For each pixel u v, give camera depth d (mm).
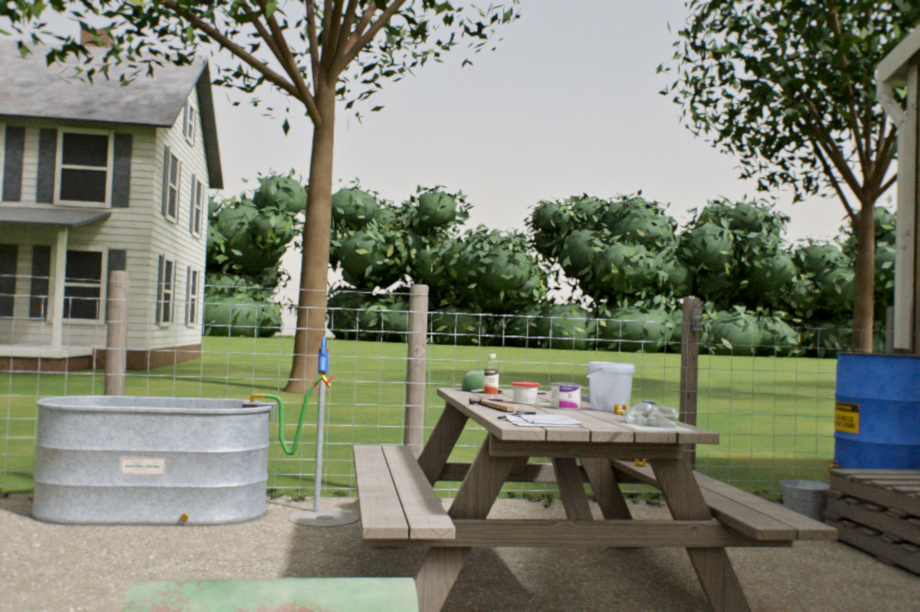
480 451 2944
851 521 4448
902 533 4006
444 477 4122
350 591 1899
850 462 5153
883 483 4186
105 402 4839
